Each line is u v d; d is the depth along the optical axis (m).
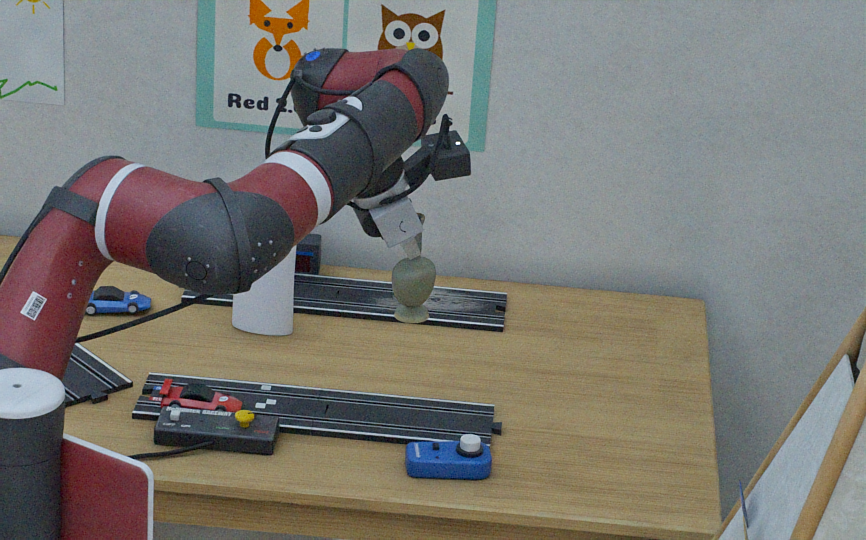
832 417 2.083
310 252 3.200
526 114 3.166
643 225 3.224
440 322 3.104
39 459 1.952
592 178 3.199
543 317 3.153
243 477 2.701
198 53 3.167
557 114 3.162
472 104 3.165
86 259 2.279
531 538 2.727
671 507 2.700
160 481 2.692
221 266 2.196
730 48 3.100
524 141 3.184
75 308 2.272
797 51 3.094
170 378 2.902
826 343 3.279
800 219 3.200
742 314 3.271
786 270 3.235
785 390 3.317
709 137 3.158
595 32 3.106
